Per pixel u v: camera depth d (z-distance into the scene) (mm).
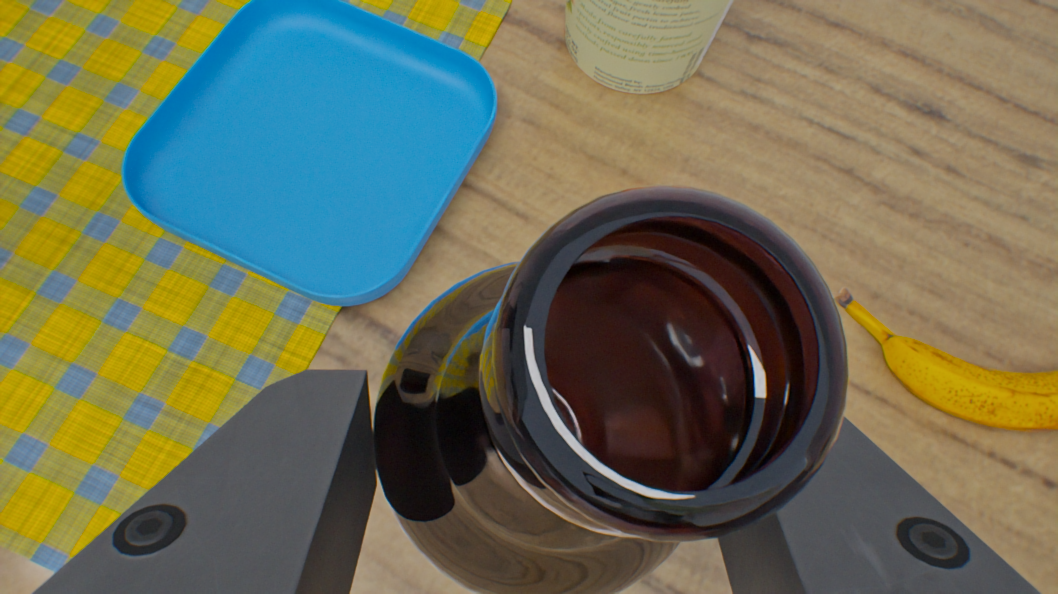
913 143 489
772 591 102
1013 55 520
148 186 445
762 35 517
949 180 479
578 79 497
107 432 394
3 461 387
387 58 491
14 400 399
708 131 485
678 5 416
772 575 102
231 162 457
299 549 94
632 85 485
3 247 431
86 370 406
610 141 479
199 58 456
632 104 491
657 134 483
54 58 482
